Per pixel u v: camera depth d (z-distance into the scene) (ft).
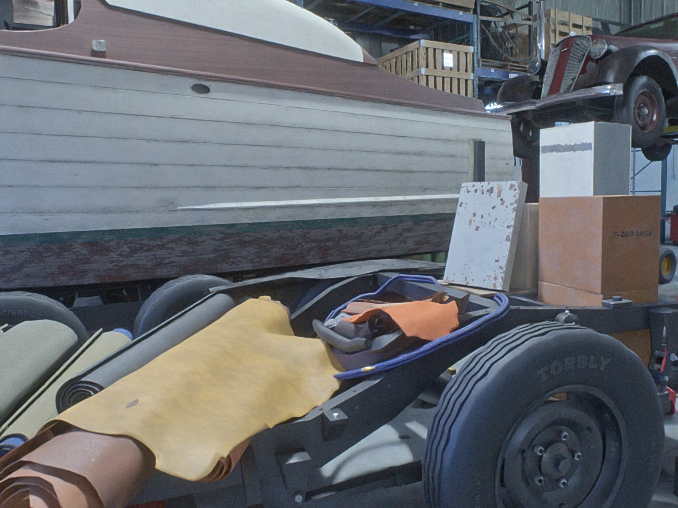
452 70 24.554
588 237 6.225
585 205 6.240
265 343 5.946
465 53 25.321
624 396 4.614
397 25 27.039
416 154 11.648
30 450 3.500
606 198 6.007
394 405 5.069
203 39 9.520
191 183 9.257
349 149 10.751
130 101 8.581
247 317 6.600
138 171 8.796
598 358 4.426
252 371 5.241
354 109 10.778
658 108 17.998
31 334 6.125
